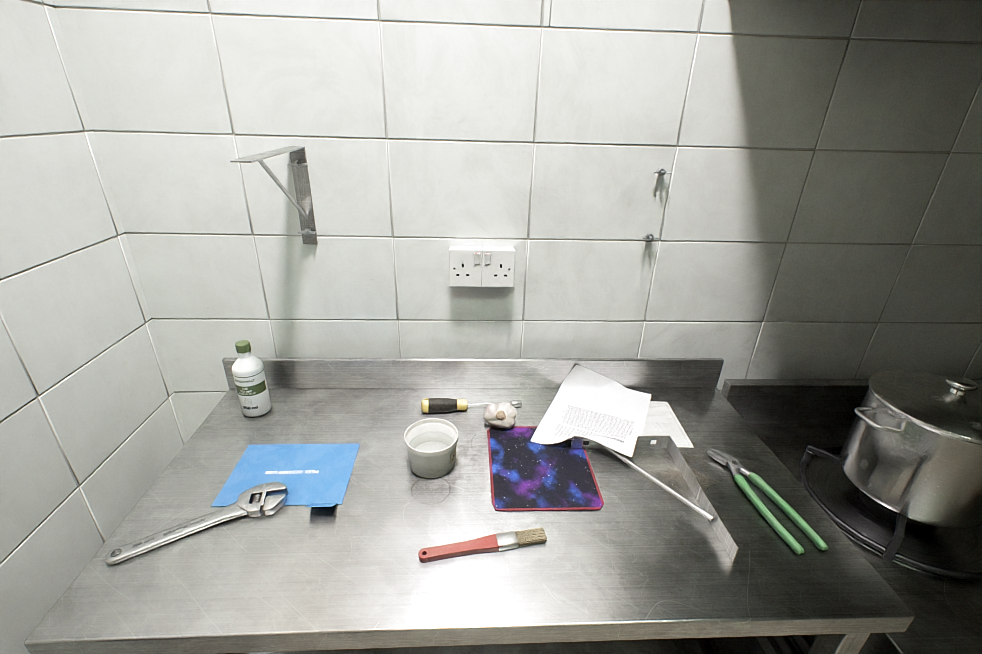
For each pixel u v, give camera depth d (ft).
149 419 3.617
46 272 2.724
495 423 3.291
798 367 4.112
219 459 2.996
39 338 2.680
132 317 3.428
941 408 2.709
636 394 3.792
